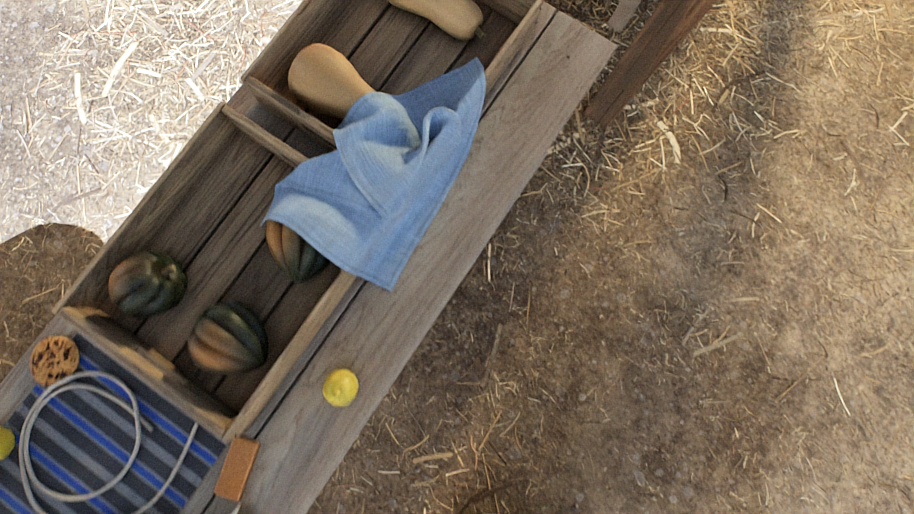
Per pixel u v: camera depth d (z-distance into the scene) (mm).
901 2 1742
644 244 1582
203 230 851
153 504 785
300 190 788
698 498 1452
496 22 926
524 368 1511
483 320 1535
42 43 1683
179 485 790
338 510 1436
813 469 1470
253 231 852
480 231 868
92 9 1707
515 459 1466
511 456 1467
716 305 1551
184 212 856
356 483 1449
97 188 1596
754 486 1460
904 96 1680
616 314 1543
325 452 802
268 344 779
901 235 1596
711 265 1573
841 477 1467
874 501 1456
